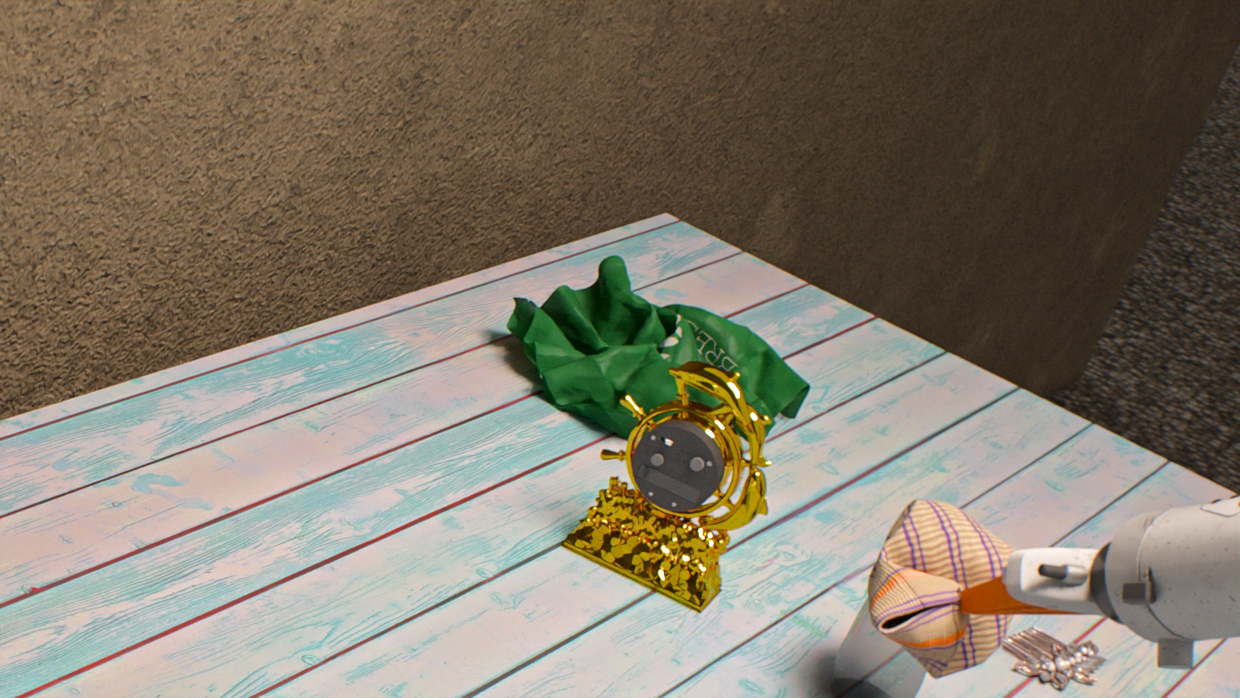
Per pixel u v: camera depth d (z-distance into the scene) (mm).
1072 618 1826
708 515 1682
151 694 1416
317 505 1676
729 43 2566
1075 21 3459
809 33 2722
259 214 2000
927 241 3429
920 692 1661
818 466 1954
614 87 2403
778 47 2673
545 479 1804
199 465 1683
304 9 1903
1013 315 3977
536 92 2278
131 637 1465
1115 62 3715
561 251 2236
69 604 1480
